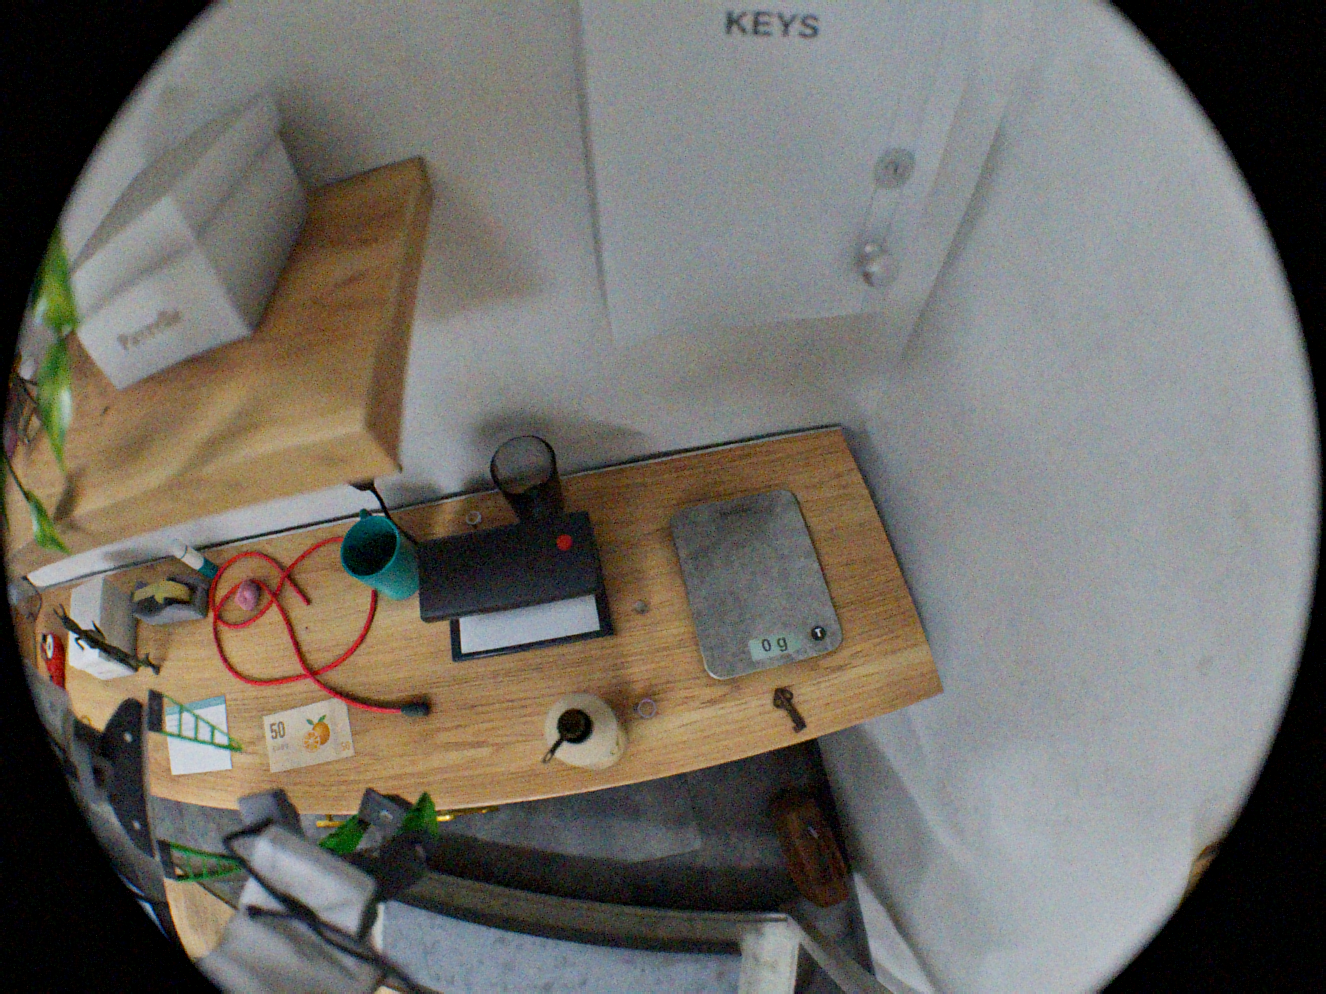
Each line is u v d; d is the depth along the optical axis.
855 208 0.355
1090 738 0.387
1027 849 0.471
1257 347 0.175
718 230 0.356
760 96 0.270
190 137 0.200
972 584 0.585
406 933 0.886
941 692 0.572
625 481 0.719
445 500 0.703
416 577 0.624
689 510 0.677
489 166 0.348
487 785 0.528
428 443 0.613
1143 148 0.221
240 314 0.220
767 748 0.550
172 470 0.191
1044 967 0.366
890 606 0.628
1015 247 0.407
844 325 0.590
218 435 0.200
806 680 0.587
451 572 0.540
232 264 0.209
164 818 1.089
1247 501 0.209
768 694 0.580
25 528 0.171
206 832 1.110
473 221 0.386
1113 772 0.348
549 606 0.621
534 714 0.570
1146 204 0.244
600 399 0.619
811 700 0.575
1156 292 0.265
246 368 0.220
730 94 0.267
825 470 0.726
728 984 0.854
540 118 0.325
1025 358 0.435
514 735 0.557
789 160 0.313
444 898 1.016
